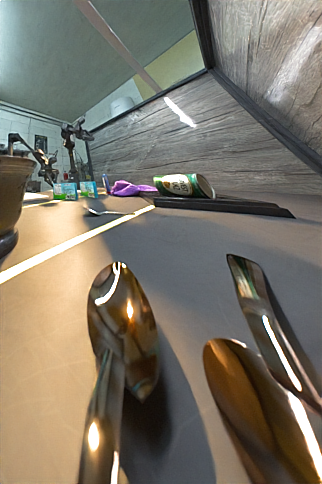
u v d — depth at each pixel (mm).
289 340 74
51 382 58
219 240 162
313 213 277
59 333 72
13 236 165
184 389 56
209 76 744
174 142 818
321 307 92
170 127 850
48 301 89
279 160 541
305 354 70
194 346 68
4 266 127
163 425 50
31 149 770
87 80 2060
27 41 1456
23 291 98
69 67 1806
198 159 716
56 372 60
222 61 611
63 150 2893
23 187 190
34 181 1559
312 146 477
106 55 1675
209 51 630
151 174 898
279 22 289
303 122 426
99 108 2616
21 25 1315
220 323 77
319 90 314
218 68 703
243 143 610
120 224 217
